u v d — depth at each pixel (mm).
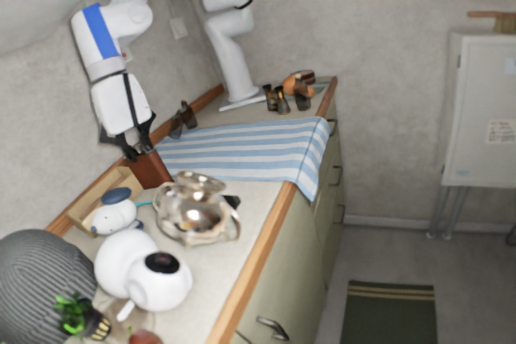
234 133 632
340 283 1092
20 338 199
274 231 350
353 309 965
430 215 1110
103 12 317
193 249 342
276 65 925
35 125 414
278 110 662
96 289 314
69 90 480
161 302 225
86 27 307
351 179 1165
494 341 633
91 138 552
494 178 711
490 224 969
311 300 690
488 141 645
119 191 365
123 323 259
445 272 946
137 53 654
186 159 587
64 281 261
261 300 367
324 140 533
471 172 743
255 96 820
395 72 765
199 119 834
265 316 384
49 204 454
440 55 658
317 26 764
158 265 239
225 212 318
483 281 834
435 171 948
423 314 837
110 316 271
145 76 695
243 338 338
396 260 1091
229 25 689
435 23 600
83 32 309
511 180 681
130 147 434
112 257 241
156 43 715
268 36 852
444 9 560
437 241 1087
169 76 789
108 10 322
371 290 1009
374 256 1151
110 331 251
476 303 778
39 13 268
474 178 751
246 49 919
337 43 780
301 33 802
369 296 989
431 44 649
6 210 361
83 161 535
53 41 418
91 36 317
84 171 539
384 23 671
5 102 346
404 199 1115
